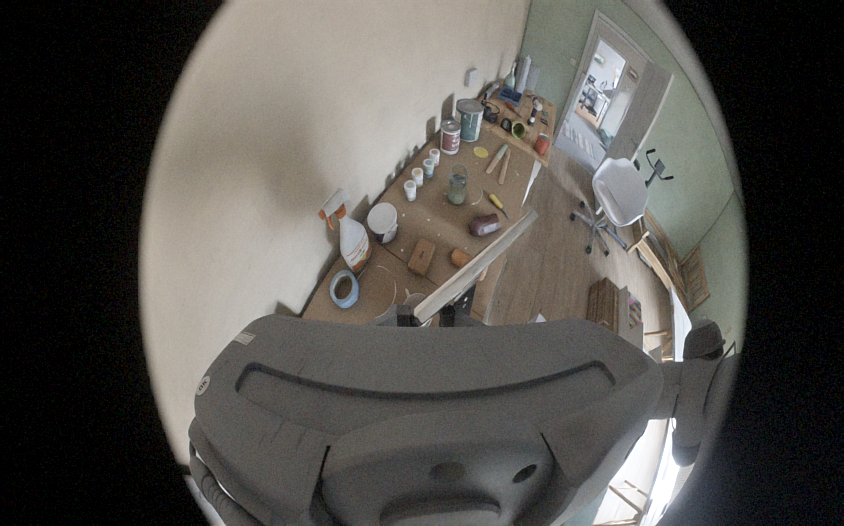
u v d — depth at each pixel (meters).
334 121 0.427
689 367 0.091
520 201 0.840
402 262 0.679
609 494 0.758
